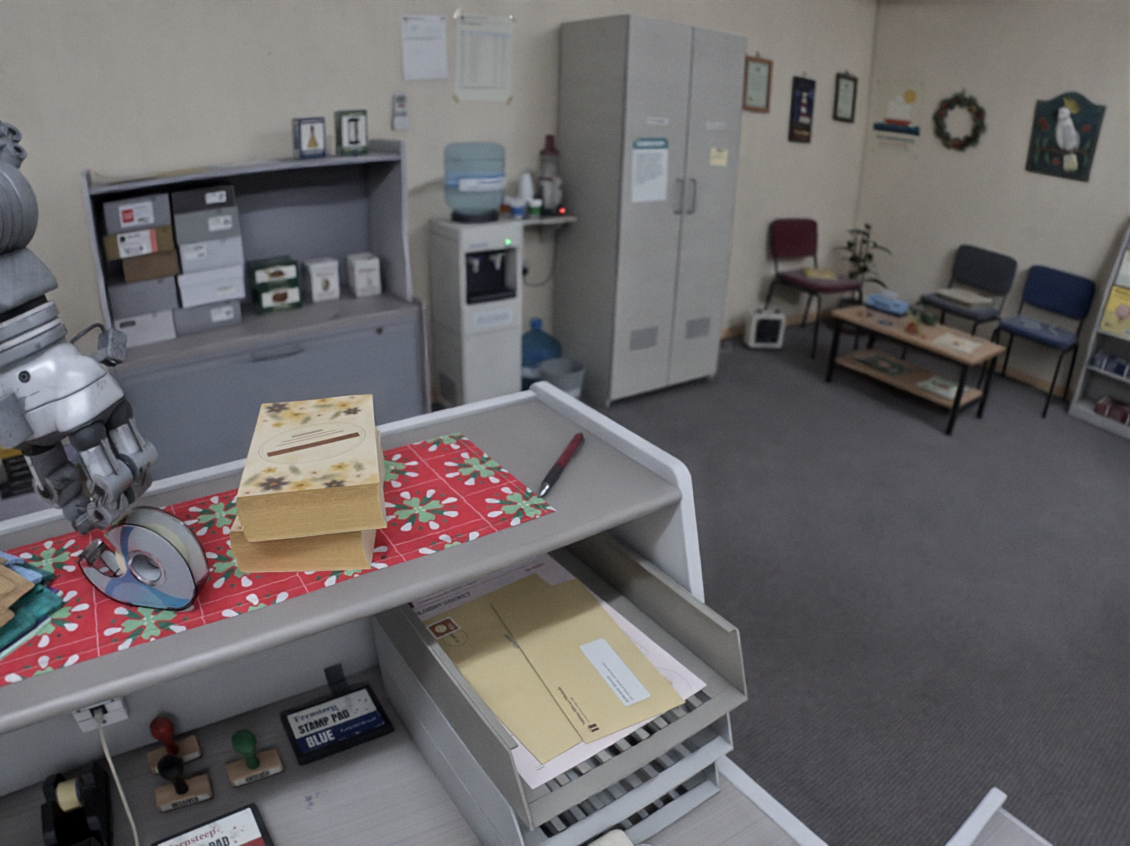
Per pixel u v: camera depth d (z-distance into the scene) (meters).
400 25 2.599
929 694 1.725
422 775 0.722
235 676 0.750
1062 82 3.359
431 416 0.786
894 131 4.433
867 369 3.687
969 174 4.056
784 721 1.670
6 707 0.366
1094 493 2.756
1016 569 2.244
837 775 1.499
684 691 0.644
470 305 2.962
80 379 0.374
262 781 0.689
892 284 4.824
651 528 0.722
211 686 0.734
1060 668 1.771
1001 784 1.423
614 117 2.865
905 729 1.616
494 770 0.539
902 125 4.363
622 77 2.752
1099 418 3.466
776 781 1.495
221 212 2.203
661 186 3.074
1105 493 2.756
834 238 4.881
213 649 0.440
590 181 3.120
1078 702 1.642
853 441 3.195
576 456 0.722
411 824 0.661
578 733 0.592
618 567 0.775
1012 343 4.119
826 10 3.941
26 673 0.392
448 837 0.649
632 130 2.860
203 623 0.461
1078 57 3.247
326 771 0.714
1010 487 2.805
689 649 0.699
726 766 0.741
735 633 0.633
